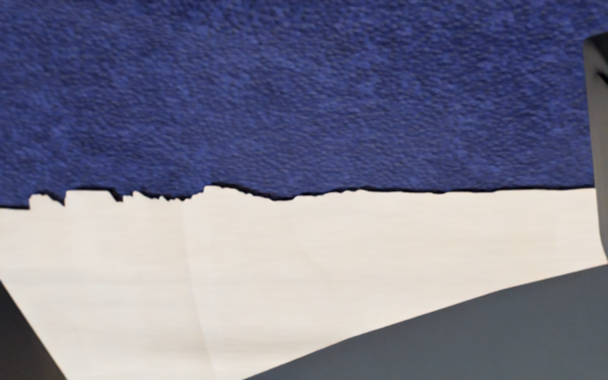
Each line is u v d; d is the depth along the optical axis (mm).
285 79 324
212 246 396
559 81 323
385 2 296
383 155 356
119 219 383
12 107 334
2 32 305
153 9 293
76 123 341
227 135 347
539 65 318
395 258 401
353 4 297
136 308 428
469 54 314
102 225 387
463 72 320
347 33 306
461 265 404
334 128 344
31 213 380
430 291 417
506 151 353
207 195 371
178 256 402
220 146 352
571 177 362
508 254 399
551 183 365
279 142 350
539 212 379
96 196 372
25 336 67
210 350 445
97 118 339
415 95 329
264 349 444
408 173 360
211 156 356
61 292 421
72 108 335
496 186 366
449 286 414
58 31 306
